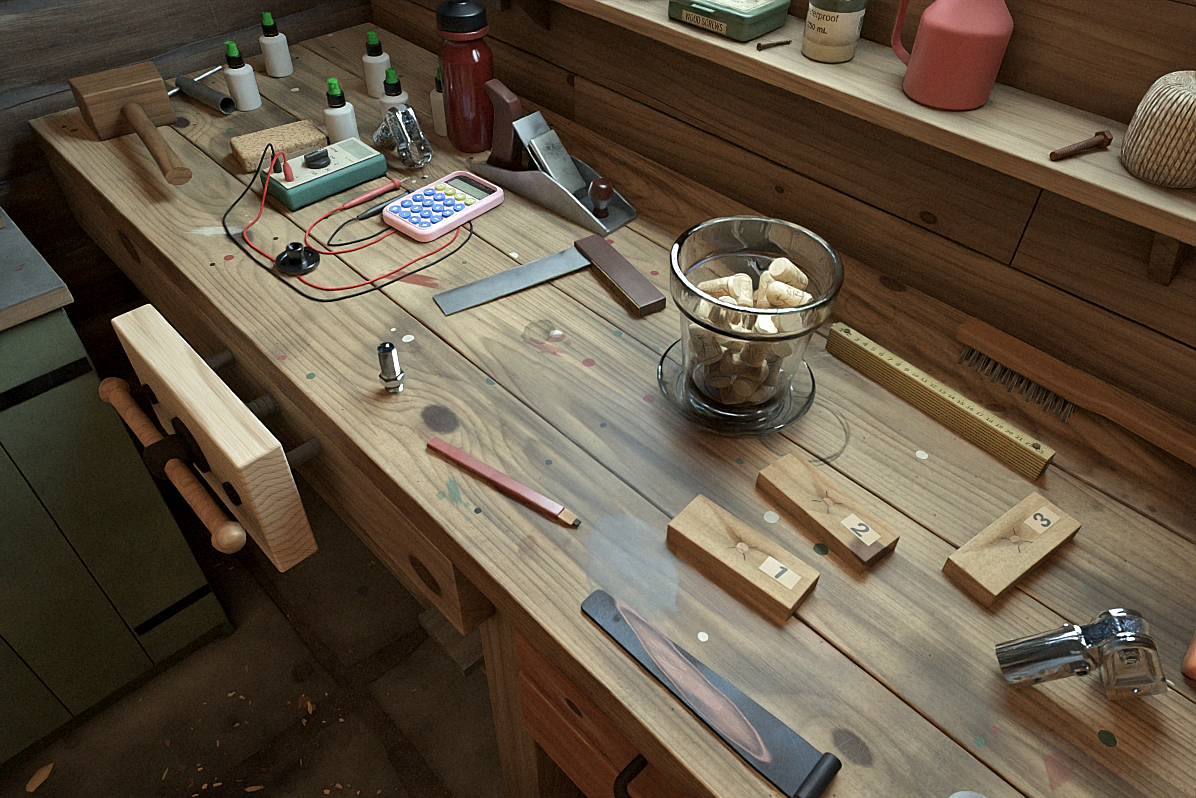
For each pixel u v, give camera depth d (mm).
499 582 674
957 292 957
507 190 1123
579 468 763
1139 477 761
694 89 1099
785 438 793
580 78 1252
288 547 863
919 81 762
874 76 818
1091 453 782
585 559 691
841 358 877
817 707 599
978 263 921
